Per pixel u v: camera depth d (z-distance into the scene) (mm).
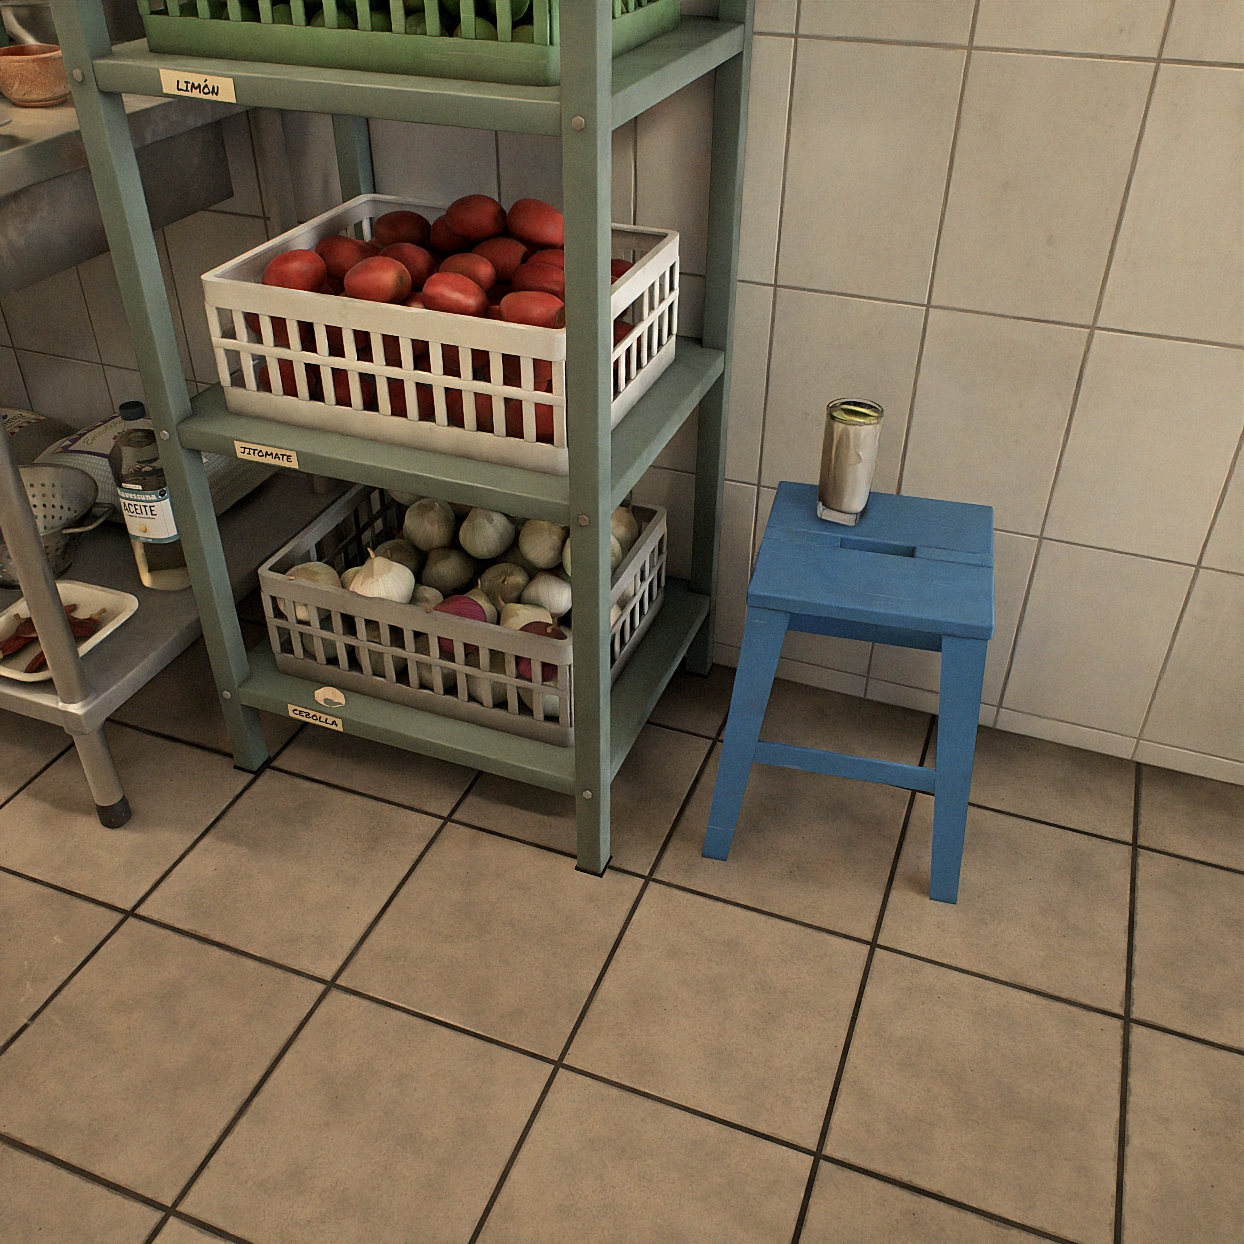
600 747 1447
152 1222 1199
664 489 1807
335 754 1773
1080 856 1610
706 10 1416
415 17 1124
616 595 1576
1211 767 1722
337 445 1373
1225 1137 1277
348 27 1158
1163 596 1607
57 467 1812
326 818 1664
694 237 1574
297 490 1980
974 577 1405
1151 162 1332
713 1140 1272
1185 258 1372
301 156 1724
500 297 1400
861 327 1557
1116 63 1293
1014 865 1596
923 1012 1405
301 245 1513
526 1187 1229
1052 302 1453
